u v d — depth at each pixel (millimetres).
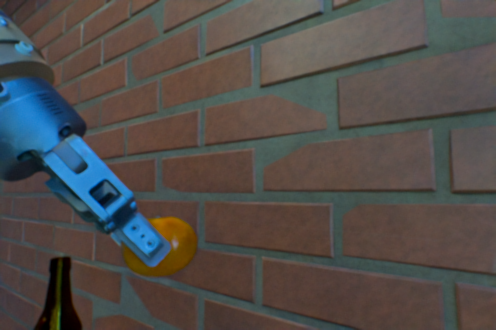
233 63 444
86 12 745
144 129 562
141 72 586
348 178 333
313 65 367
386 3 324
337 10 357
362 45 334
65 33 814
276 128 394
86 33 734
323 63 359
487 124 266
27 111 204
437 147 287
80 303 661
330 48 356
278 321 372
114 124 632
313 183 358
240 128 429
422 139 293
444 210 279
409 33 307
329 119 354
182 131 499
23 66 214
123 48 629
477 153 267
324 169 351
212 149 460
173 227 240
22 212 902
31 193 877
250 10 433
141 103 574
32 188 866
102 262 622
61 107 223
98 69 690
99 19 699
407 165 299
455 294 271
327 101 357
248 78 428
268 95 407
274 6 408
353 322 317
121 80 621
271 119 400
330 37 358
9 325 900
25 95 207
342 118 341
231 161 433
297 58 381
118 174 605
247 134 420
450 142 280
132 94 594
